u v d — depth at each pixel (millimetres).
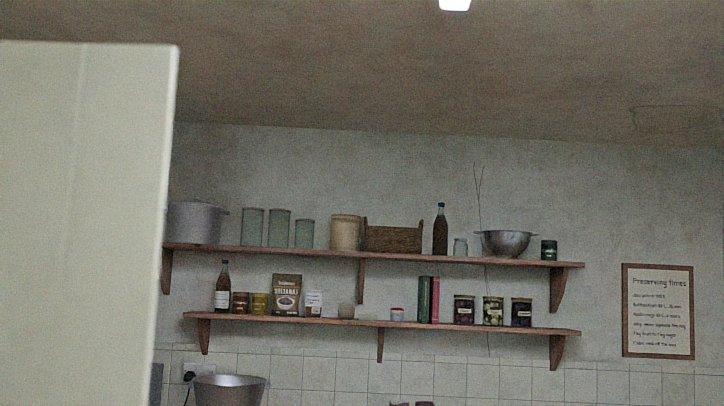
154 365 2748
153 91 1197
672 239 3072
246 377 2794
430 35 1917
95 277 1157
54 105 1204
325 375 2954
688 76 2158
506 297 3022
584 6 1680
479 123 2876
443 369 2967
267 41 2025
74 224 1172
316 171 3083
